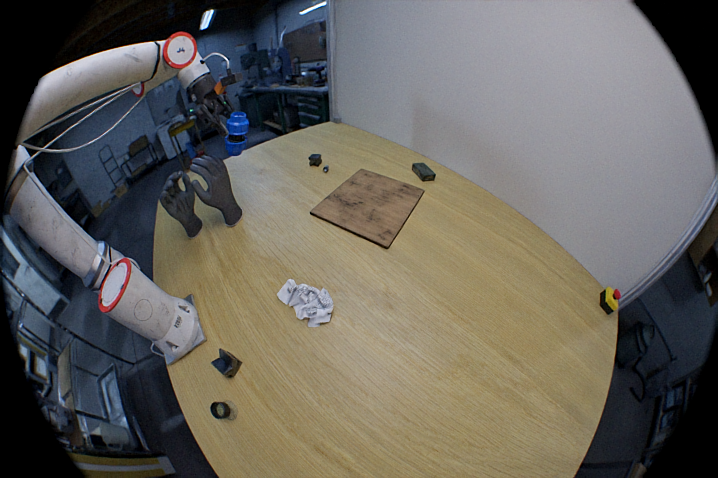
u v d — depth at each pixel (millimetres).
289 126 2712
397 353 361
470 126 633
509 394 282
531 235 577
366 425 270
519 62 344
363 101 952
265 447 222
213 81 304
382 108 895
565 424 189
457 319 403
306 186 700
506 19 261
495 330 380
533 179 545
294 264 489
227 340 353
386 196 647
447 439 242
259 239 538
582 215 434
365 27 622
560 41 188
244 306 409
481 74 470
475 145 663
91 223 1725
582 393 224
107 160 1652
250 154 908
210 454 179
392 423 272
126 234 1524
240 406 268
